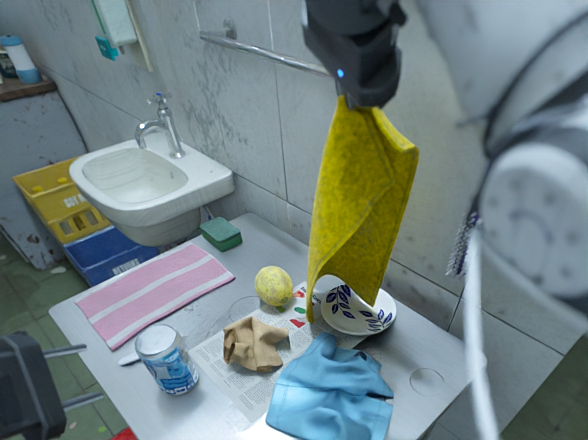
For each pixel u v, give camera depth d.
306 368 0.625
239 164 0.949
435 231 0.629
